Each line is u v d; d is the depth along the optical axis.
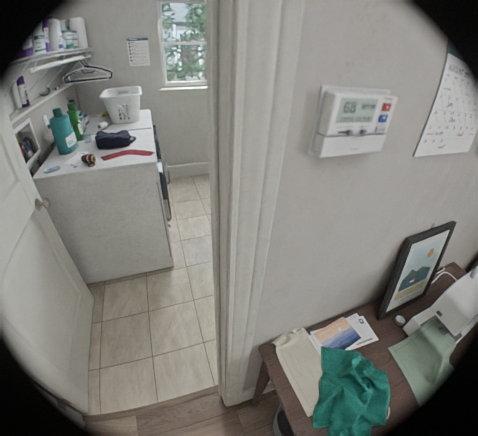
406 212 0.638
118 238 1.640
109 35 2.122
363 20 0.297
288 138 0.371
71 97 2.127
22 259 0.899
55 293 1.132
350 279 0.754
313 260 0.604
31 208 1.041
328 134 0.358
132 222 1.606
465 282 0.656
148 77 2.479
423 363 0.704
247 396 1.175
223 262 0.517
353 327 0.847
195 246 2.206
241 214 0.414
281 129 0.338
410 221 0.679
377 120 0.374
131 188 1.465
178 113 2.811
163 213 1.650
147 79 2.487
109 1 1.941
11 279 0.791
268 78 0.293
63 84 2.067
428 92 0.413
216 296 0.638
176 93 2.662
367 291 0.879
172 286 1.839
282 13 0.252
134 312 1.637
